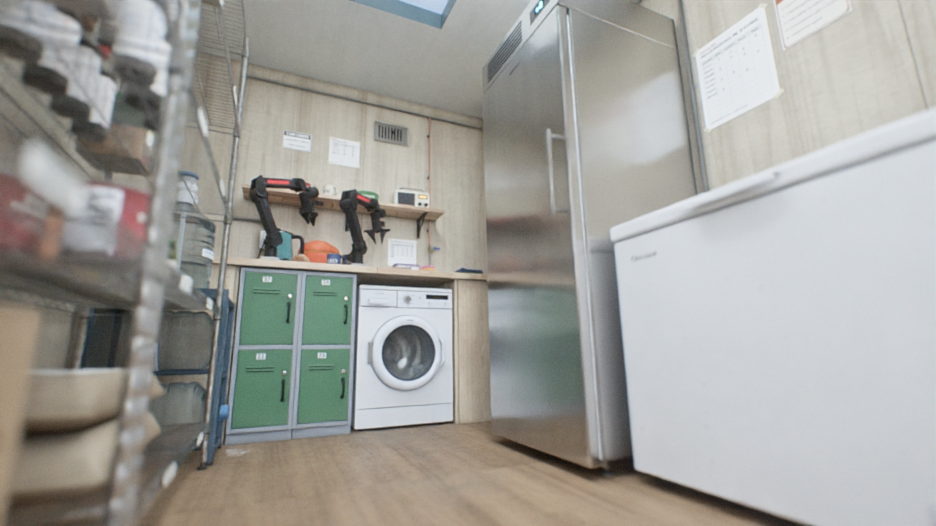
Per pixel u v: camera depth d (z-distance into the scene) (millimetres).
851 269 863
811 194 938
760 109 1645
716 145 1803
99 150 1215
